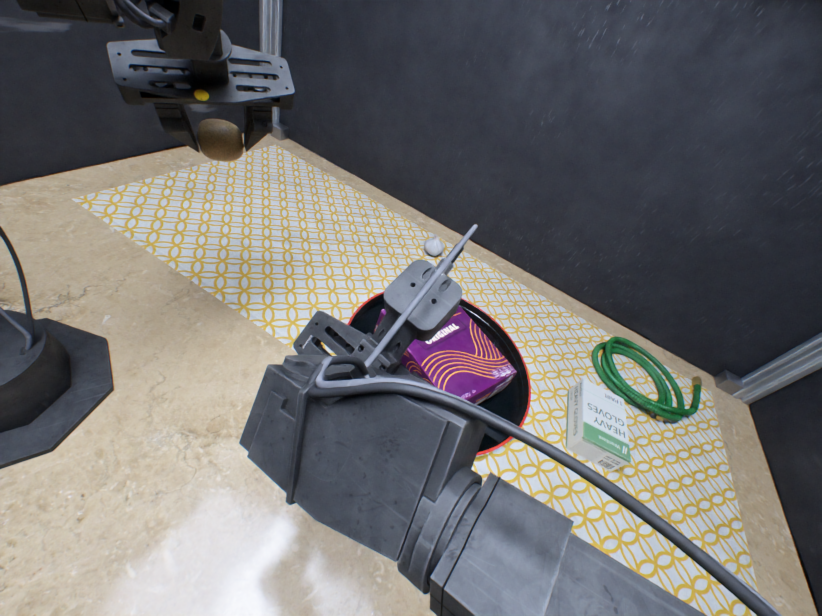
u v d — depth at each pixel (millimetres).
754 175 653
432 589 117
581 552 121
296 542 405
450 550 120
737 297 772
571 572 116
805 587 554
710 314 815
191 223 713
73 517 365
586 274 896
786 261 700
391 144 951
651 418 713
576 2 640
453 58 776
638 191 751
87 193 687
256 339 573
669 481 618
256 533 400
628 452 571
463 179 912
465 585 111
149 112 794
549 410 649
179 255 646
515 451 569
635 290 863
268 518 413
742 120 622
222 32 305
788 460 693
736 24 569
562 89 720
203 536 384
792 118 594
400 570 127
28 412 393
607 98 690
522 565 114
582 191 799
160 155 843
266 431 170
